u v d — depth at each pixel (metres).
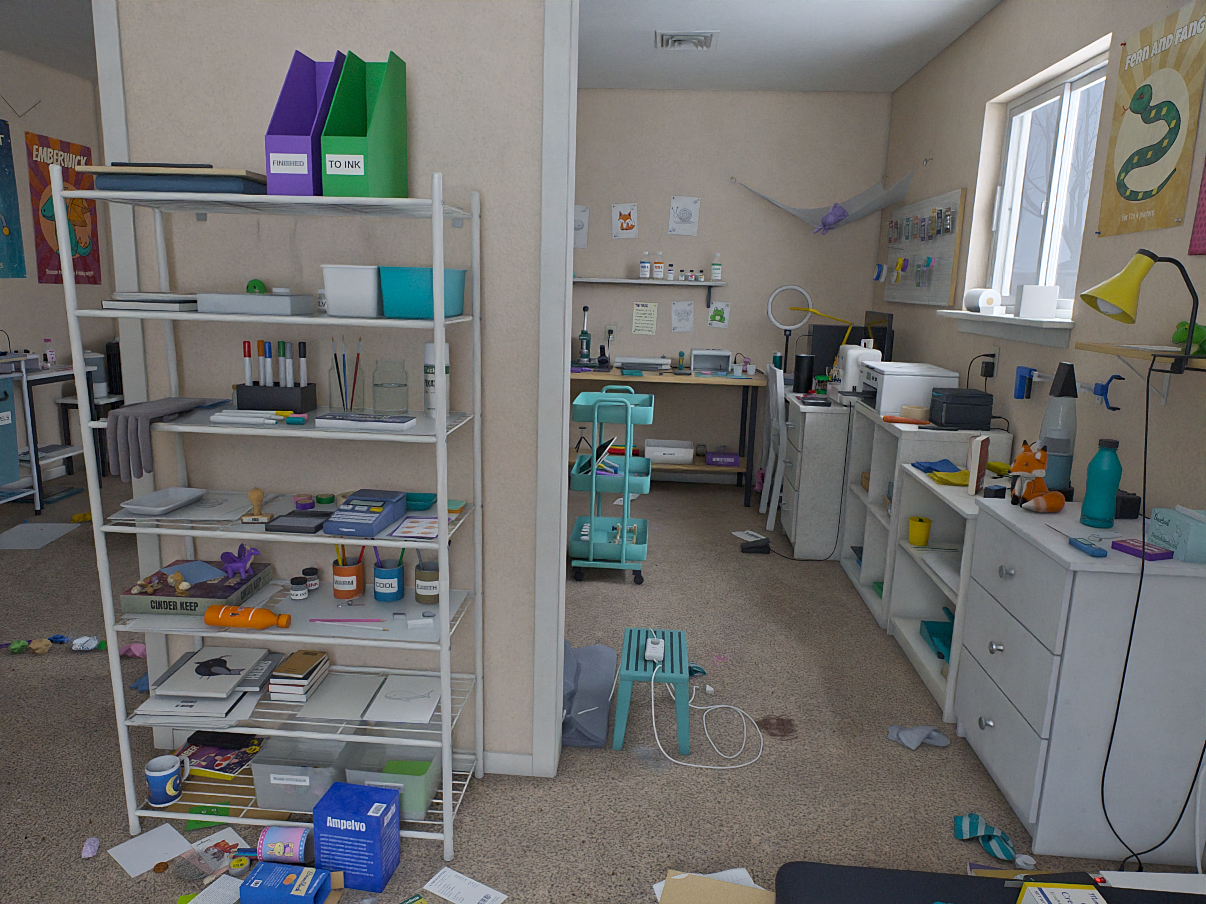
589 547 3.606
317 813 1.755
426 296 1.632
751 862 1.897
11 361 4.217
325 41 1.888
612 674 2.719
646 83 4.953
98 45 1.919
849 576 3.786
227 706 1.893
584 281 5.145
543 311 1.956
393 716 1.895
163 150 1.966
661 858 1.902
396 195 1.755
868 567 3.575
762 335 5.317
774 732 2.451
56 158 5.052
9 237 4.717
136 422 1.641
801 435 3.940
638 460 3.947
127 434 1.648
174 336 2.054
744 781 2.207
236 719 1.861
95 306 5.460
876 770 2.276
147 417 1.640
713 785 2.185
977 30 3.629
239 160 1.956
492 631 2.140
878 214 5.117
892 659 2.964
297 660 2.037
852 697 2.679
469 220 1.941
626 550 3.615
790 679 2.789
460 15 1.854
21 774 2.144
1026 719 1.982
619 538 3.717
